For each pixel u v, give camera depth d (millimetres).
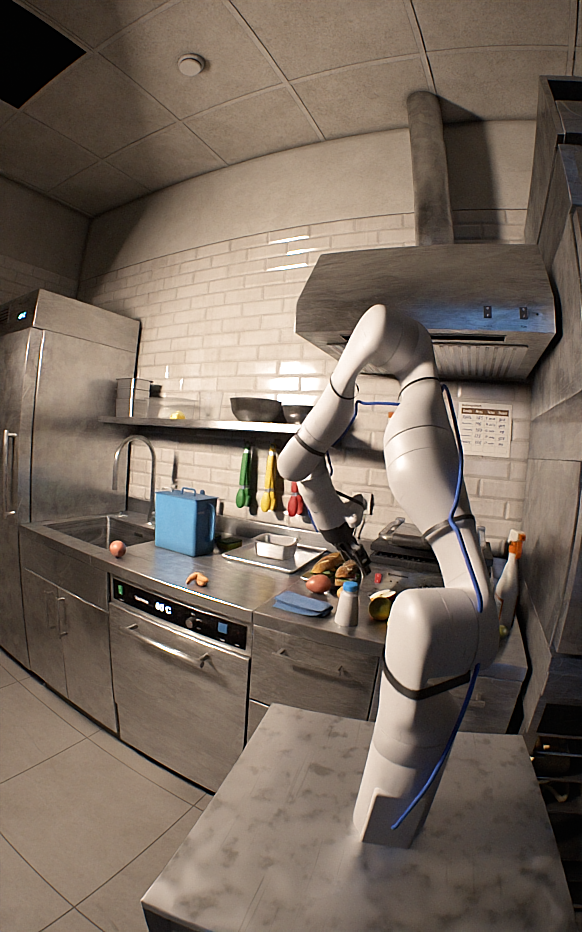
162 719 1214
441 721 329
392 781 336
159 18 946
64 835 866
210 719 1117
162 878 270
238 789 429
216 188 2023
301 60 1188
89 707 1413
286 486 1804
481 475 1431
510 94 1144
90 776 1184
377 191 1607
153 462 1967
